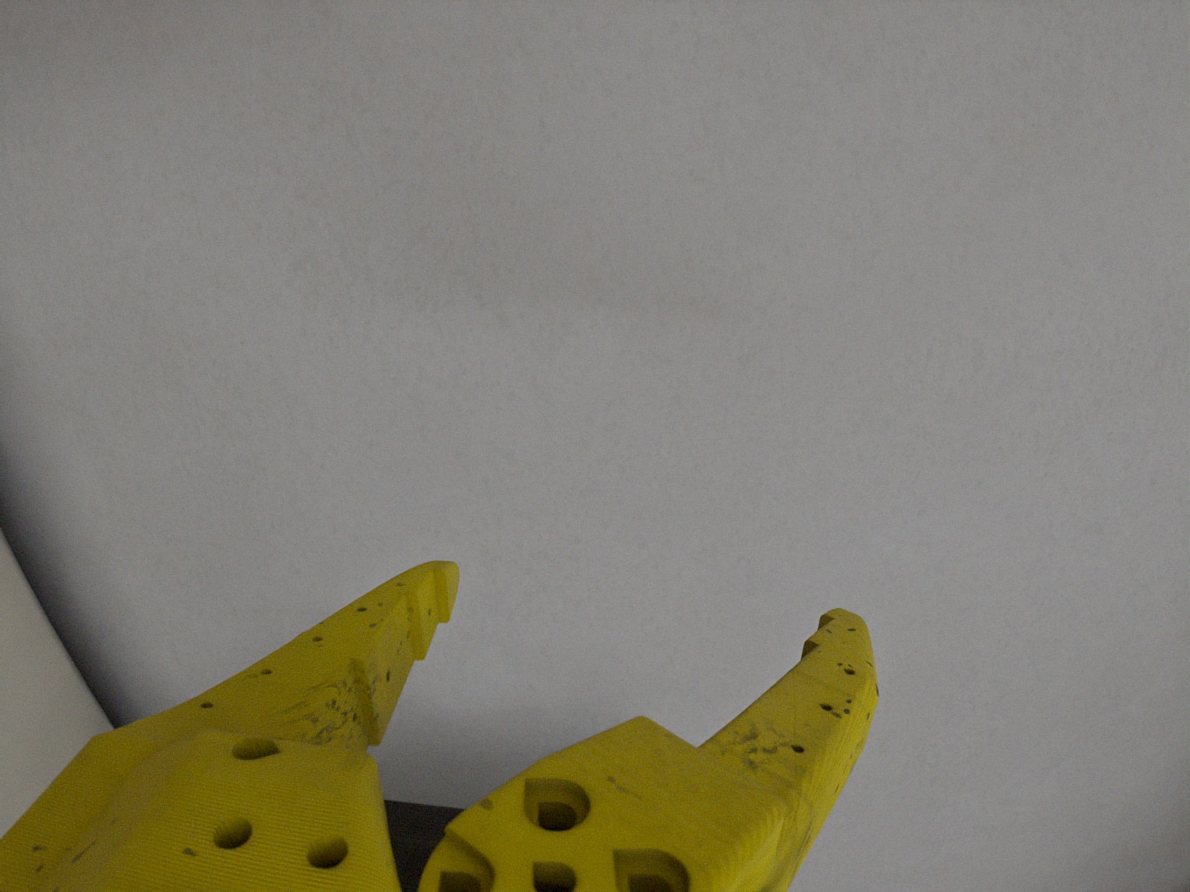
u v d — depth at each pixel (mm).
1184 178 173
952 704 288
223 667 299
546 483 238
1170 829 352
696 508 240
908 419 220
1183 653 271
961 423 219
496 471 237
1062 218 184
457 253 200
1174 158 170
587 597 263
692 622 267
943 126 174
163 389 227
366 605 102
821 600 259
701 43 168
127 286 208
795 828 63
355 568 262
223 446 237
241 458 240
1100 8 153
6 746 228
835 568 251
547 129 182
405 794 339
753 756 72
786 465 230
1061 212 183
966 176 180
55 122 180
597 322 209
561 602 265
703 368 215
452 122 181
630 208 191
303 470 241
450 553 256
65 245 200
